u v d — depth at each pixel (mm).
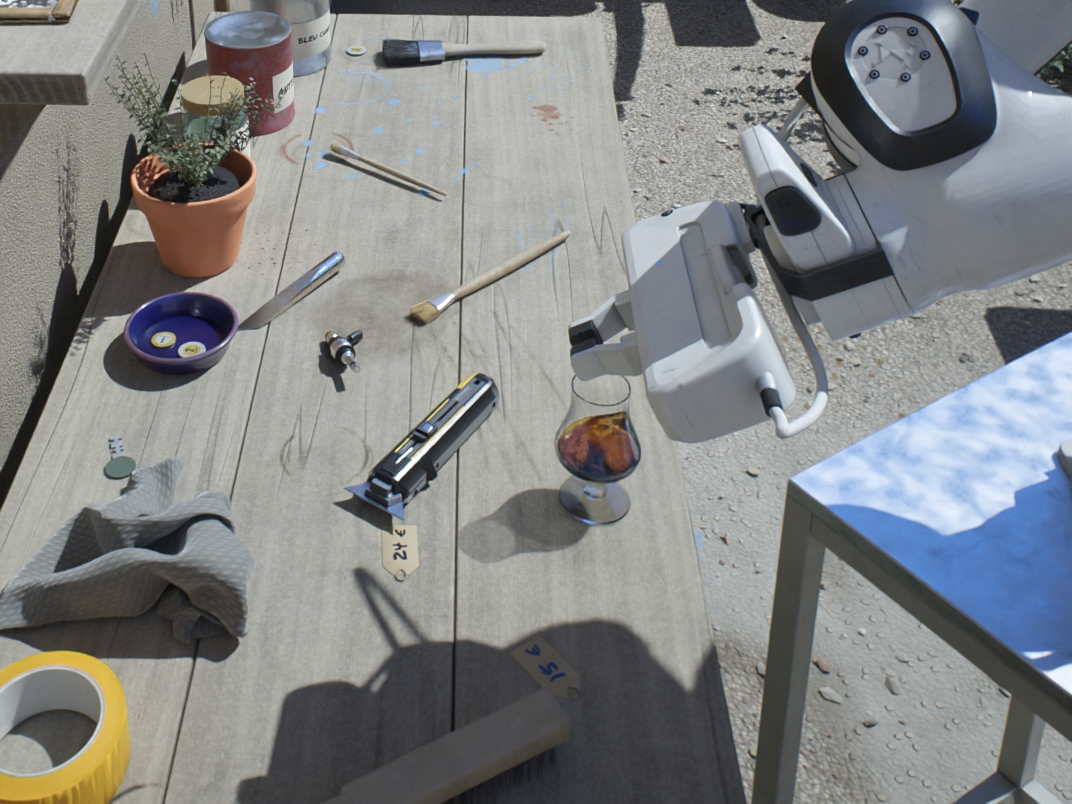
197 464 1227
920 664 2104
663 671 1037
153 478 1192
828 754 1978
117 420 1279
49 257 1426
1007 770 1719
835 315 834
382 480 1170
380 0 4191
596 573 1114
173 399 1302
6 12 979
